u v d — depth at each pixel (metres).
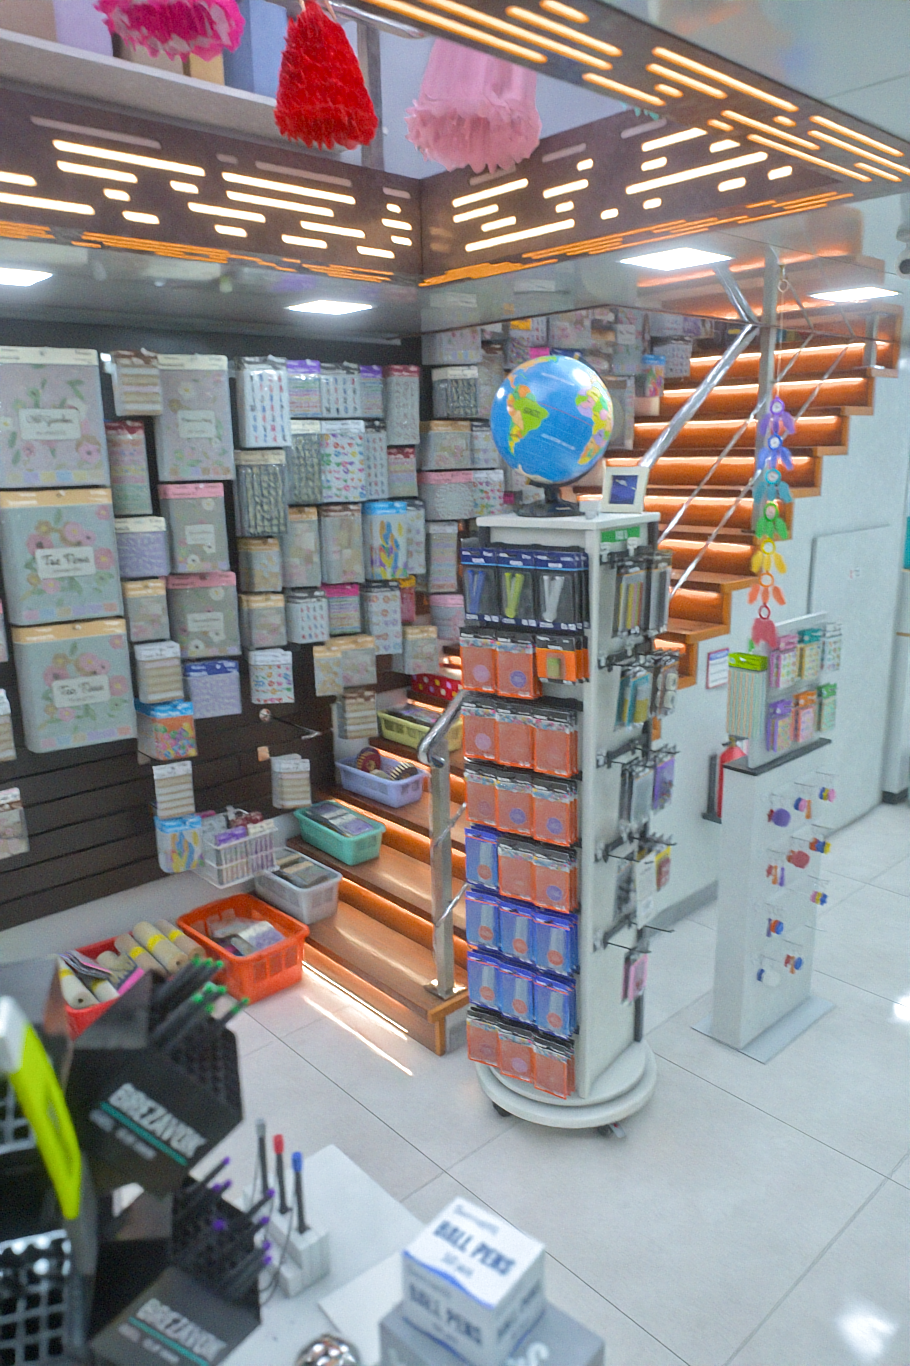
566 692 2.332
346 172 2.169
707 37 1.019
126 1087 0.791
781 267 2.345
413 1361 0.848
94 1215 0.762
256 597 3.398
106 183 1.823
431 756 2.779
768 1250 2.215
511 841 2.390
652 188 1.847
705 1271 2.163
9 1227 0.804
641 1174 2.457
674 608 3.822
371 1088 2.812
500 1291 0.815
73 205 1.794
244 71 2.972
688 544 3.972
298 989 3.339
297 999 3.278
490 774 2.393
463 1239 0.870
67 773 3.146
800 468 4.002
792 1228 2.276
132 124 1.837
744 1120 2.645
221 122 3.110
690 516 4.190
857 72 1.123
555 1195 2.394
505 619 2.291
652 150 1.832
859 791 4.679
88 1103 0.786
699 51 1.045
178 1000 0.913
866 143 1.382
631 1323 2.038
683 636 3.520
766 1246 2.226
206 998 0.851
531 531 2.300
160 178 1.890
